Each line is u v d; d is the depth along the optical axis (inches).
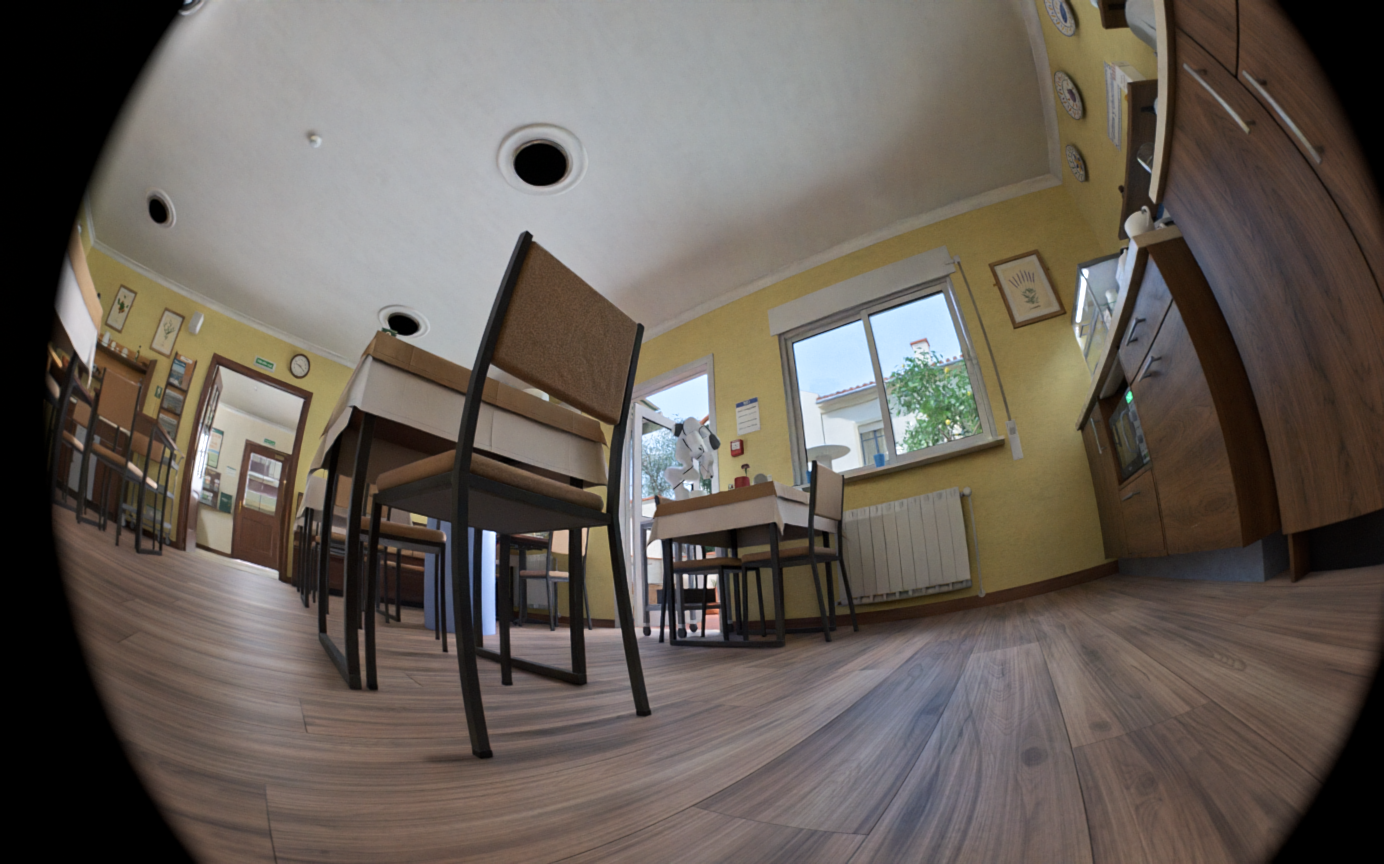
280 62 34.14
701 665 57.71
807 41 69.25
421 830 8.02
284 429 216.58
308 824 4.71
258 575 101.49
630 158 97.69
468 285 132.77
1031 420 90.81
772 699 34.64
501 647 37.78
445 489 24.76
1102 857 4.32
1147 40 12.37
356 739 13.35
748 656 65.05
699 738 24.36
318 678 20.51
